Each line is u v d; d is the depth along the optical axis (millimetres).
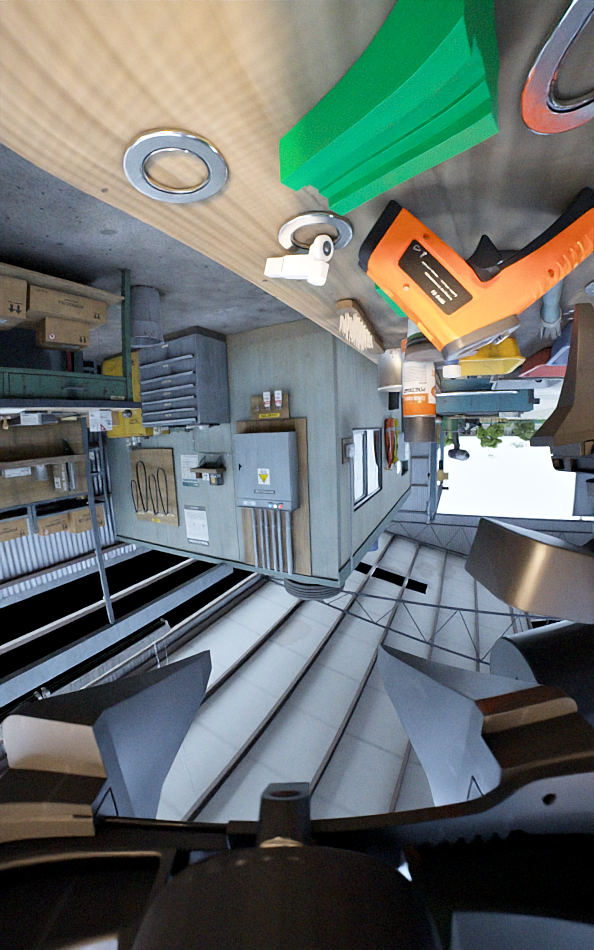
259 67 110
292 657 6255
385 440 4811
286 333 3075
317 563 3252
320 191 173
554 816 52
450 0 83
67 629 4085
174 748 99
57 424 2094
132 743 78
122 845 57
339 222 233
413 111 112
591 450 160
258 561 3558
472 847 56
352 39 102
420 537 13007
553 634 125
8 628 3363
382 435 4706
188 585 3246
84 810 58
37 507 3758
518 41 105
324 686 5631
